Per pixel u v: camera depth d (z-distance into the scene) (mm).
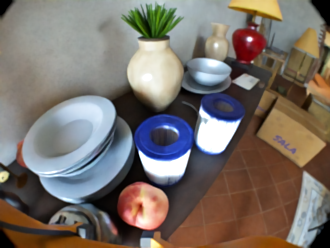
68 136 258
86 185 232
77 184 233
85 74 422
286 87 2728
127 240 201
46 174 169
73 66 376
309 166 1144
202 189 276
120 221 228
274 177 1146
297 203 873
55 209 228
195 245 801
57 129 271
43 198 242
